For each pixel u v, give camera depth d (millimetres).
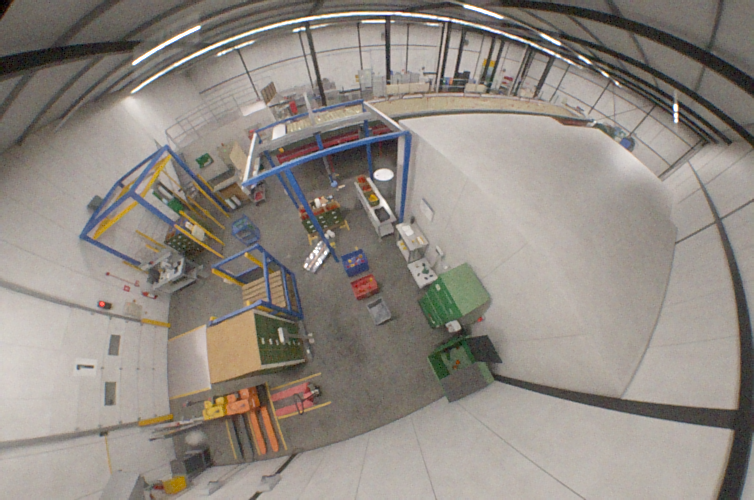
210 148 6261
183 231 3512
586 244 1575
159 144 4585
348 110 6242
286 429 2934
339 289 4527
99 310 1899
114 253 2535
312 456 2458
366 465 1853
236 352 2207
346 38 9050
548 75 12443
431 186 2995
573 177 2237
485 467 1104
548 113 7513
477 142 2556
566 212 1816
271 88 6762
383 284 4567
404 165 2994
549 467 741
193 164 6303
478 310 3018
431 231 3714
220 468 2169
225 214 5805
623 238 1617
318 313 4238
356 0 3586
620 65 2885
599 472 452
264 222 5728
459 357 3496
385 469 1655
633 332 1037
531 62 13089
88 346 1418
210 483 1488
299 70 9939
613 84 7400
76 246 1568
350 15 5787
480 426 1775
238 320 2448
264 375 3490
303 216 4769
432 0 3526
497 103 7403
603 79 7921
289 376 3516
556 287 1400
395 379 3513
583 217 1784
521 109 7376
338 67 10870
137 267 3262
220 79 7729
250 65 8044
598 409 886
